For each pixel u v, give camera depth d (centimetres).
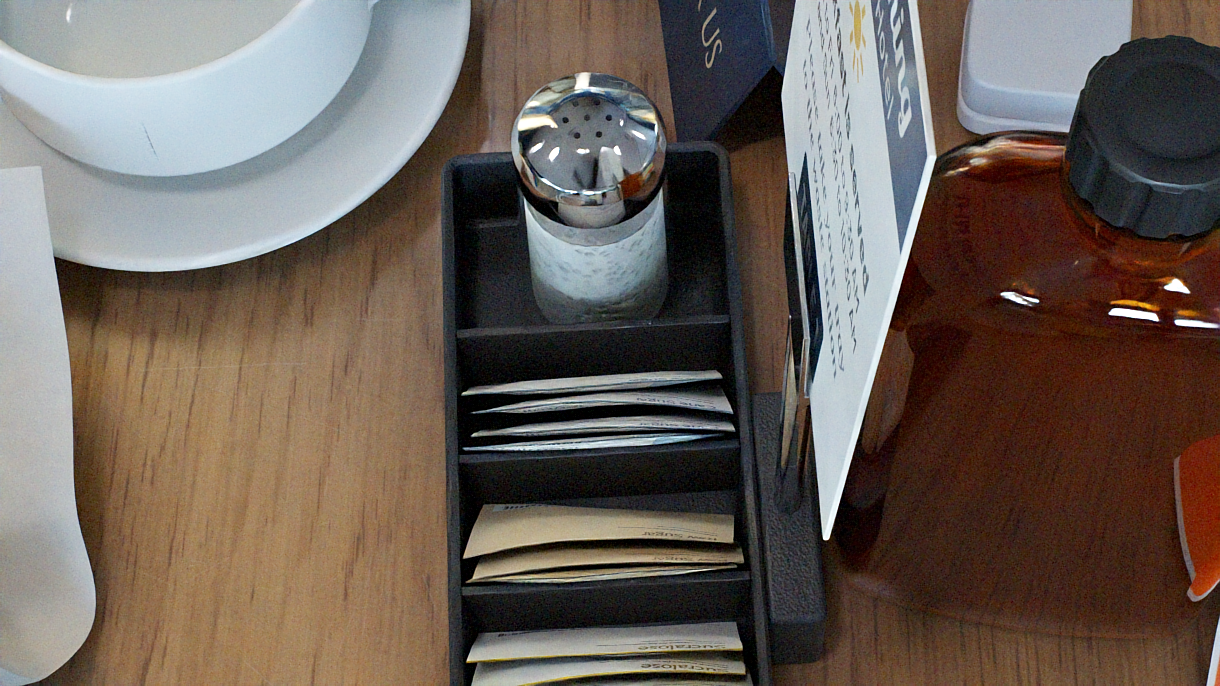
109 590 58.2
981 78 61.3
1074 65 61.5
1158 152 38.7
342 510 59.0
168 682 57.1
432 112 61.5
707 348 58.9
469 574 57.5
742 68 60.0
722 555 55.2
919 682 56.8
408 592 58.0
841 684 56.8
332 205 60.4
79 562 57.1
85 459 59.8
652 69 64.7
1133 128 38.9
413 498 59.1
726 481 58.1
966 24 63.6
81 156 60.3
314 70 59.6
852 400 39.3
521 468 56.6
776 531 55.0
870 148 36.2
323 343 61.1
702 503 58.5
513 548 56.8
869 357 37.1
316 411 60.3
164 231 60.7
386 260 62.2
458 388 57.4
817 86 42.4
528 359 58.9
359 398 60.4
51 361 57.5
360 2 60.7
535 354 58.7
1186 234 39.8
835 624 57.5
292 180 61.9
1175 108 38.9
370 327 61.3
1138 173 38.5
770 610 54.2
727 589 55.2
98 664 57.3
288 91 59.3
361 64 63.9
